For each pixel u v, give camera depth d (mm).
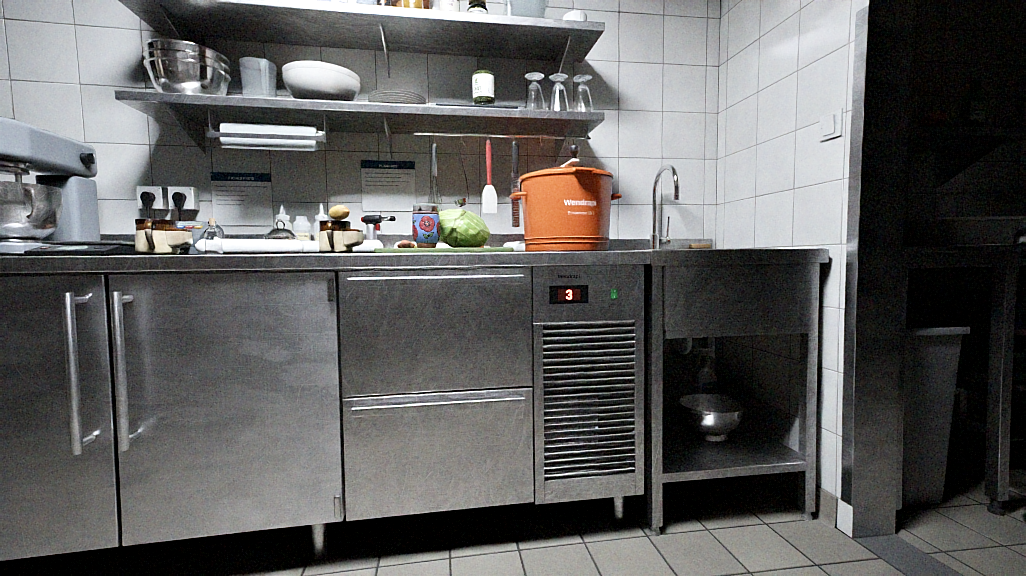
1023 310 1666
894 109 1414
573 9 1977
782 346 1740
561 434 1418
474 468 1371
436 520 1588
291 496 1293
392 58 1871
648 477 1492
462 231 1415
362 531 1532
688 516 1595
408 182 1903
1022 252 1524
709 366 2014
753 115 1872
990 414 1615
